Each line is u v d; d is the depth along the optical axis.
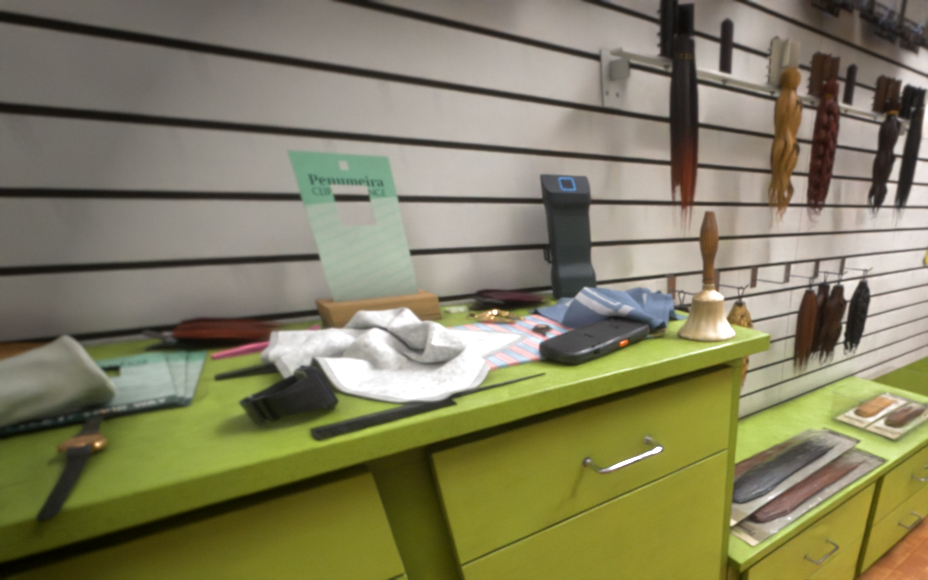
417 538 0.502
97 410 0.403
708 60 1.009
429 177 0.751
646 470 0.674
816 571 1.256
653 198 1.037
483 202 0.827
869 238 1.682
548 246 0.873
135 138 0.549
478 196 0.807
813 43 1.189
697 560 0.845
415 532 0.498
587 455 0.592
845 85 1.219
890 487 1.415
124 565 0.341
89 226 0.549
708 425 0.732
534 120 0.824
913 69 1.529
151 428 0.387
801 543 1.123
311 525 0.412
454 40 0.713
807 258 1.481
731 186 1.173
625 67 0.848
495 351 0.576
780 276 1.424
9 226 0.514
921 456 1.512
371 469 0.448
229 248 0.631
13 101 0.490
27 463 0.335
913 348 2.292
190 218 0.599
